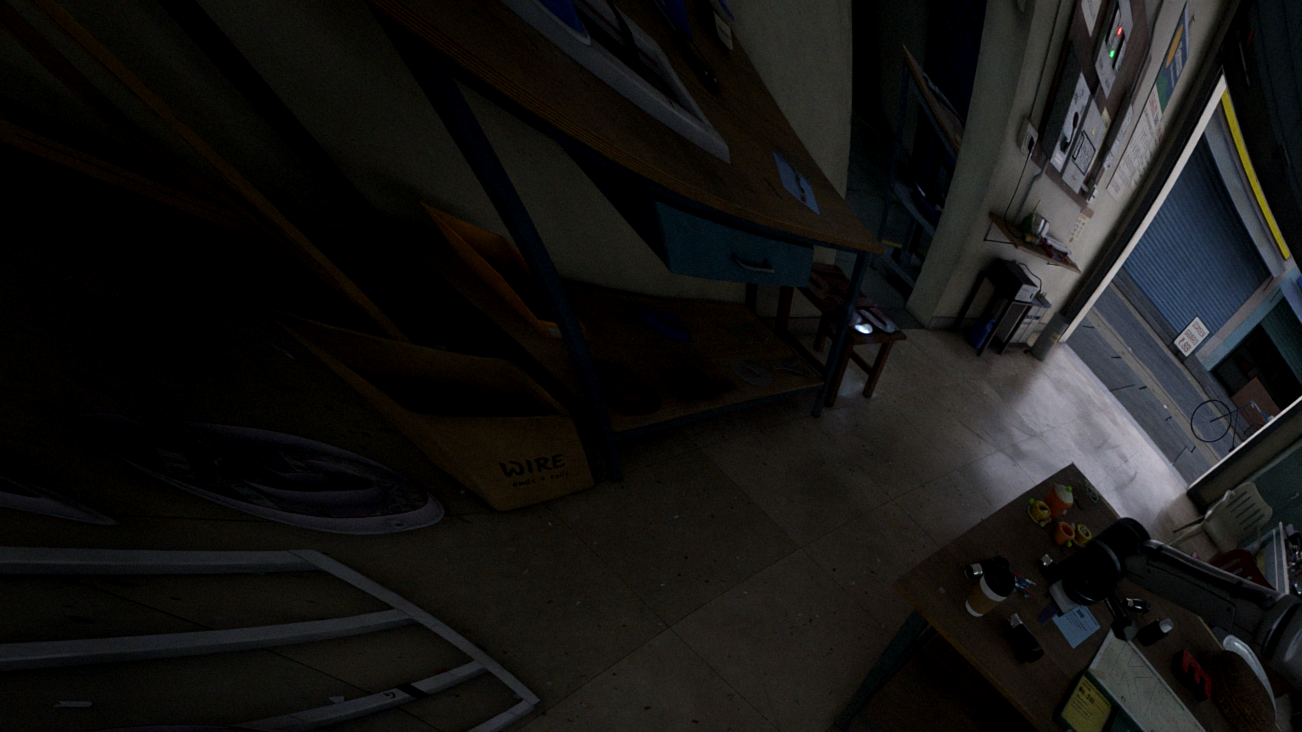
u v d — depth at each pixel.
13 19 0.757
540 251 0.749
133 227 0.889
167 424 0.800
